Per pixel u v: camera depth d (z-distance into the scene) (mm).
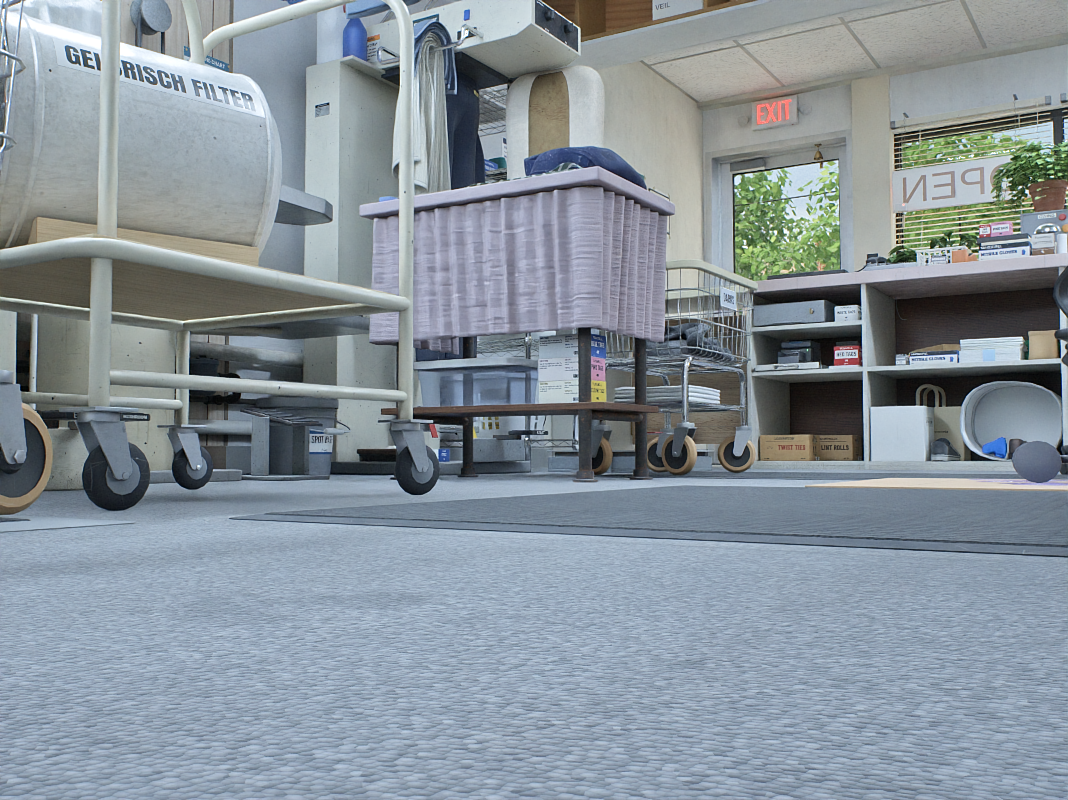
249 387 1507
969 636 412
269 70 3765
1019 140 6168
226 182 1629
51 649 387
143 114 1544
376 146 3872
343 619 456
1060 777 233
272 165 1673
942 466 4363
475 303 2759
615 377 5581
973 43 6155
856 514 1129
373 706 299
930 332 4941
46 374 2591
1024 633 419
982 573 627
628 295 2755
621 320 2713
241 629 431
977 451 4377
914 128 6486
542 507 1285
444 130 3615
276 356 3664
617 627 434
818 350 4908
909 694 313
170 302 1841
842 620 452
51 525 1027
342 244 3698
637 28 4810
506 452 3718
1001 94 6255
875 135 6577
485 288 2759
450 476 3310
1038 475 2214
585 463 2608
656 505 1330
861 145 6620
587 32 5051
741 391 3536
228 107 1648
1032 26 5907
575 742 262
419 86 3501
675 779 232
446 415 3022
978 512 1164
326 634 419
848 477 2843
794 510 1210
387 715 289
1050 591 545
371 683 329
